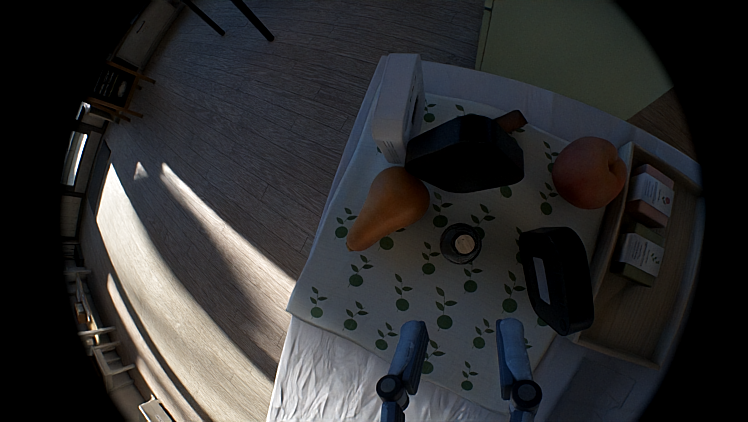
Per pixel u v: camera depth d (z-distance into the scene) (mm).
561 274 162
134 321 1523
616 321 214
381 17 1128
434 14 1055
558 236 170
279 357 1119
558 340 237
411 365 98
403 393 90
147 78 1632
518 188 262
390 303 288
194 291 1302
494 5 376
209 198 1312
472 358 259
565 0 273
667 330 184
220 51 1449
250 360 1164
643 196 193
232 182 1269
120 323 1615
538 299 220
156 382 1421
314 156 1145
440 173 227
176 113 1514
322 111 1157
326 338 306
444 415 261
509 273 258
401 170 239
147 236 1493
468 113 281
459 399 259
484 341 258
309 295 314
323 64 1185
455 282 272
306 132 1169
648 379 193
